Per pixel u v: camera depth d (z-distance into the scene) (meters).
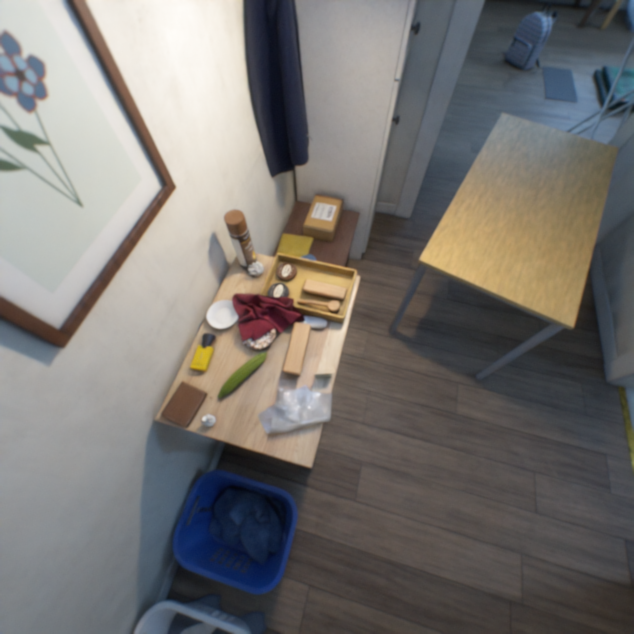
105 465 0.791
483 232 1.354
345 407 1.718
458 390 1.757
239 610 1.328
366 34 1.105
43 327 0.529
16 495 0.574
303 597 1.346
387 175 2.121
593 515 1.477
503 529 1.454
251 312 1.023
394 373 1.805
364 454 1.607
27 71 0.434
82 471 0.719
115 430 0.797
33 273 0.504
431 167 2.633
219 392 0.939
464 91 3.167
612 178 1.744
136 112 0.610
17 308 0.482
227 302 1.083
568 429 1.656
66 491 0.687
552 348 1.872
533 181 1.500
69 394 0.636
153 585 1.223
